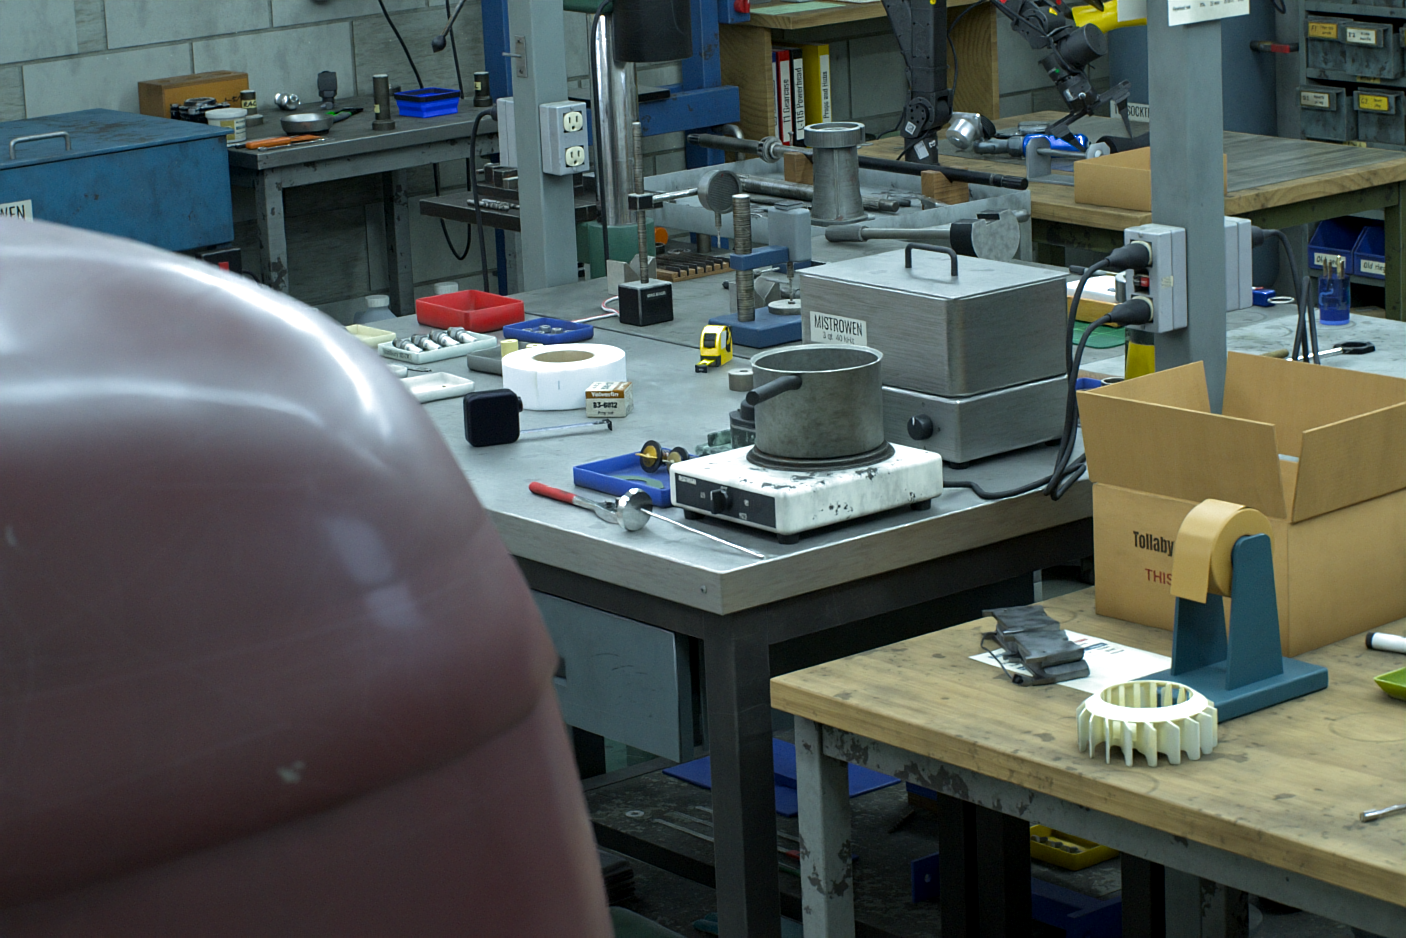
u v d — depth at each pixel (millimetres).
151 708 1154
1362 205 6451
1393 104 8350
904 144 6629
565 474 4257
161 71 7699
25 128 7293
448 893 1241
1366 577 3815
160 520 1169
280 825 1186
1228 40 8621
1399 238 6526
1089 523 4156
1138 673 3722
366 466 1240
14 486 1140
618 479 4131
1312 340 4197
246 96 7610
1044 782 3464
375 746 1212
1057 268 5361
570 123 5338
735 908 3921
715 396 4627
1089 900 4813
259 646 1184
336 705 1202
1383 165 6434
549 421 4533
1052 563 4128
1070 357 4030
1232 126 8669
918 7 6546
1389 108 8362
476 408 4398
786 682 3753
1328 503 3746
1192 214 4075
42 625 1134
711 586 3820
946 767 3627
